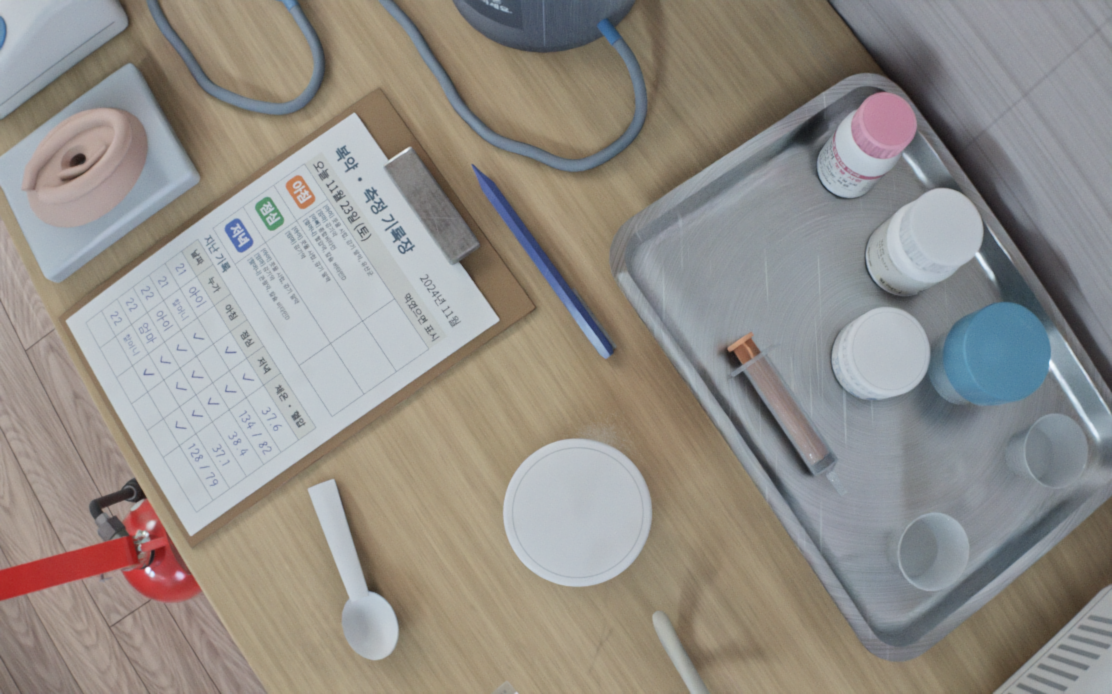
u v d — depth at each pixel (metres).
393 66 0.575
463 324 0.548
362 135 0.565
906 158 0.561
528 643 0.526
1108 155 0.429
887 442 0.538
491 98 0.572
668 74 0.573
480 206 0.562
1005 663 0.521
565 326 0.552
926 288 0.525
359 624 0.524
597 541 0.473
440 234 0.547
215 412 0.542
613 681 0.523
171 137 0.553
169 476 0.537
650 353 0.549
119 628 1.245
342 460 0.542
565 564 0.471
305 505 0.538
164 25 0.575
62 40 0.546
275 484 0.537
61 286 0.558
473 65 0.575
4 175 0.550
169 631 1.245
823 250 0.555
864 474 0.536
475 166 0.560
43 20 0.520
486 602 0.530
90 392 0.549
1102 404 0.519
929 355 0.507
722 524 0.535
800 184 0.560
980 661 0.521
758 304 0.550
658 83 0.572
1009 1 0.430
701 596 0.529
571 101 0.571
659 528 0.535
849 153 0.503
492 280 0.553
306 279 0.552
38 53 0.541
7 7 0.525
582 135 0.568
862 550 0.530
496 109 0.571
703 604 0.529
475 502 0.538
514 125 0.569
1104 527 0.531
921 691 0.519
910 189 0.560
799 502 0.534
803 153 0.563
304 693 0.523
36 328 1.307
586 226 0.560
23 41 0.524
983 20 0.458
